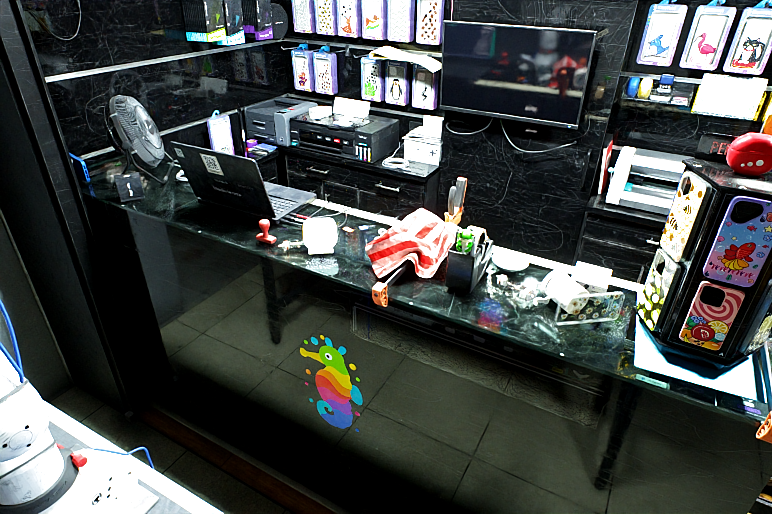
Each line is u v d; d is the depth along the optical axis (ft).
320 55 8.235
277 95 8.921
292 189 5.529
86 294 5.890
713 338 3.049
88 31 5.827
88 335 6.342
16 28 4.565
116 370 6.506
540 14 5.906
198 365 6.056
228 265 4.832
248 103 8.355
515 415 3.832
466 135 7.045
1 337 6.434
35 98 4.855
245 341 5.286
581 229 6.629
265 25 7.721
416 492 4.949
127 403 6.833
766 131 2.804
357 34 7.783
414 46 7.559
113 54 6.155
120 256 5.821
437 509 4.899
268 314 4.861
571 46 5.619
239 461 6.361
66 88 5.782
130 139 5.760
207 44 7.326
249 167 4.471
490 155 6.999
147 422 6.874
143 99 6.666
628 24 5.517
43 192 5.229
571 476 3.823
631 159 6.182
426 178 7.174
